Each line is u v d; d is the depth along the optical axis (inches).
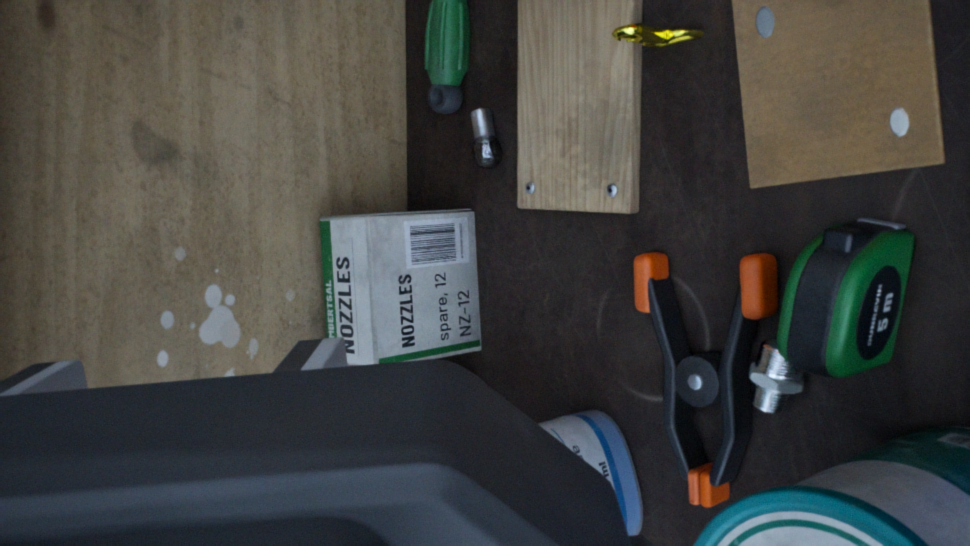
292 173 28.22
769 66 21.98
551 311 27.45
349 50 29.32
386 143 30.62
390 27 30.36
